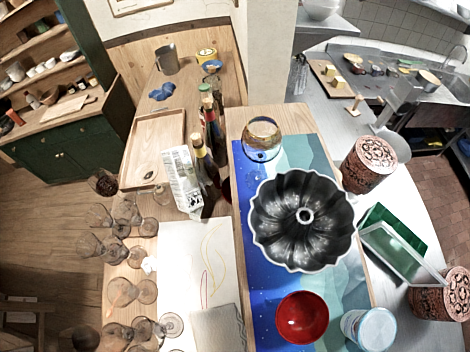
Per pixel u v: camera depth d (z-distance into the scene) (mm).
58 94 1253
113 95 1306
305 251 477
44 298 1254
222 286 590
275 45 559
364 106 1028
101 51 1105
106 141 1417
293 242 486
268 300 431
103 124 1254
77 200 1785
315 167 614
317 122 960
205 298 572
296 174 515
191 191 628
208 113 584
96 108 1136
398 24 1124
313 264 437
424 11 977
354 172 685
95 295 1319
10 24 714
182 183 606
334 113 995
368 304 402
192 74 1196
